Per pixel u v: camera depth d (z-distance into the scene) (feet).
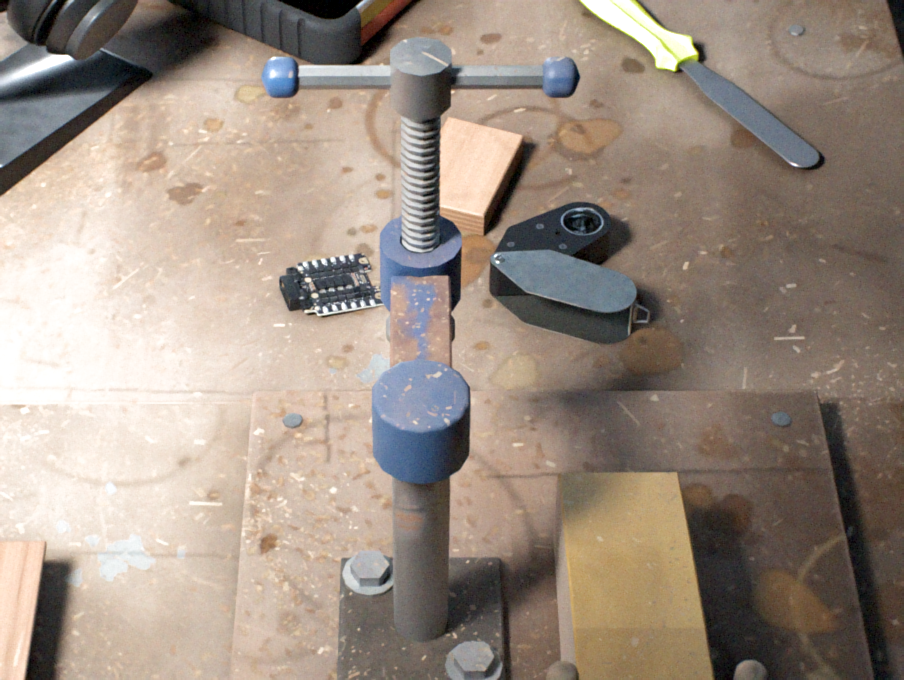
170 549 2.923
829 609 2.772
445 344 2.488
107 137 3.600
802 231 3.424
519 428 3.015
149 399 3.140
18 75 3.674
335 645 2.727
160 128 3.618
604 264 3.363
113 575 2.888
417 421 2.373
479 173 3.455
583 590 2.553
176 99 3.680
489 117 3.644
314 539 2.860
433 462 2.408
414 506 2.503
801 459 2.971
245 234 3.414
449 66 2.381
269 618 2.759
